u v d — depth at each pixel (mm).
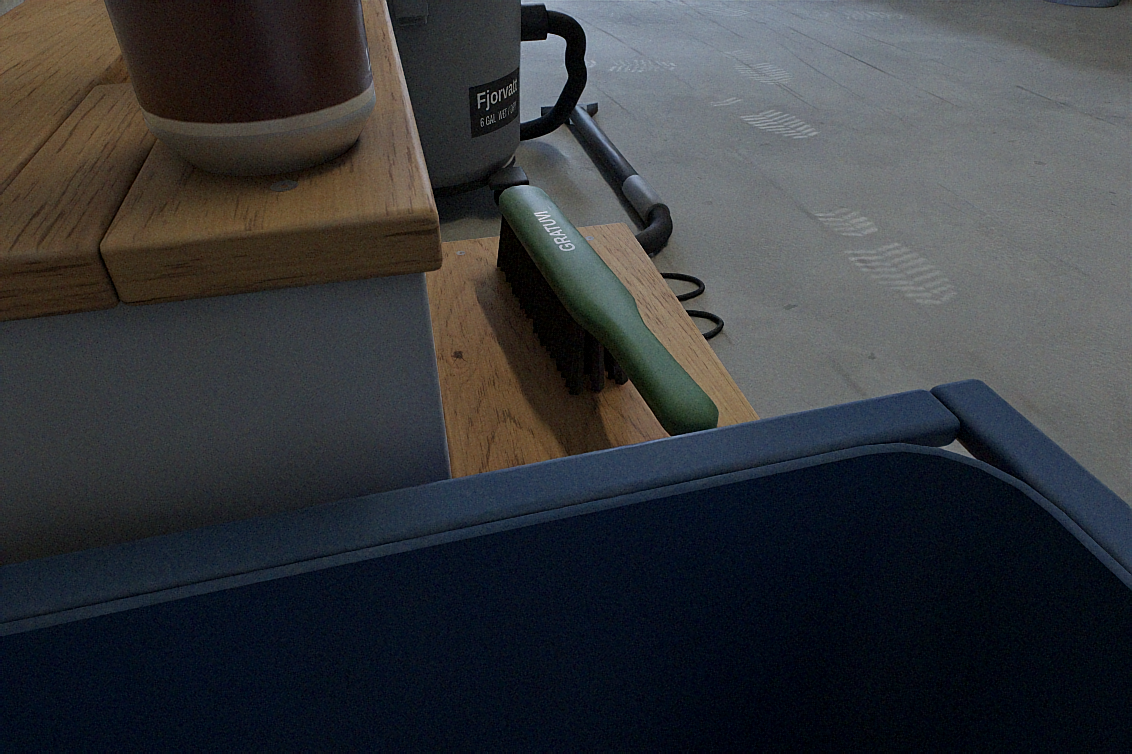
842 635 284
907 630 272
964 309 937
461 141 1054
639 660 263
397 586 215
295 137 204
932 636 265
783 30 2093
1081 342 878
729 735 306
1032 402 791
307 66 197
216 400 233
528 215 519
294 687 225
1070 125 1466
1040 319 917
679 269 1021
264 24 186
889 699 289
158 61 190
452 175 1078
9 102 269
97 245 185
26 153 230
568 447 431
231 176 214
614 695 270
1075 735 217
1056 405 787
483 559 218
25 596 196
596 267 458
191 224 189
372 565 208
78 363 215
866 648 285
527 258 525
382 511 219
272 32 188
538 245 486
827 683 299
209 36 185
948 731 267
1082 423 764
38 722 206
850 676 294
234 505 259
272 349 227
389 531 213
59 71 300
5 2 479
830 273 1010
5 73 299
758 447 240
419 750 257
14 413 220
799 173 1284
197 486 251
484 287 575
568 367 469
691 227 1122
